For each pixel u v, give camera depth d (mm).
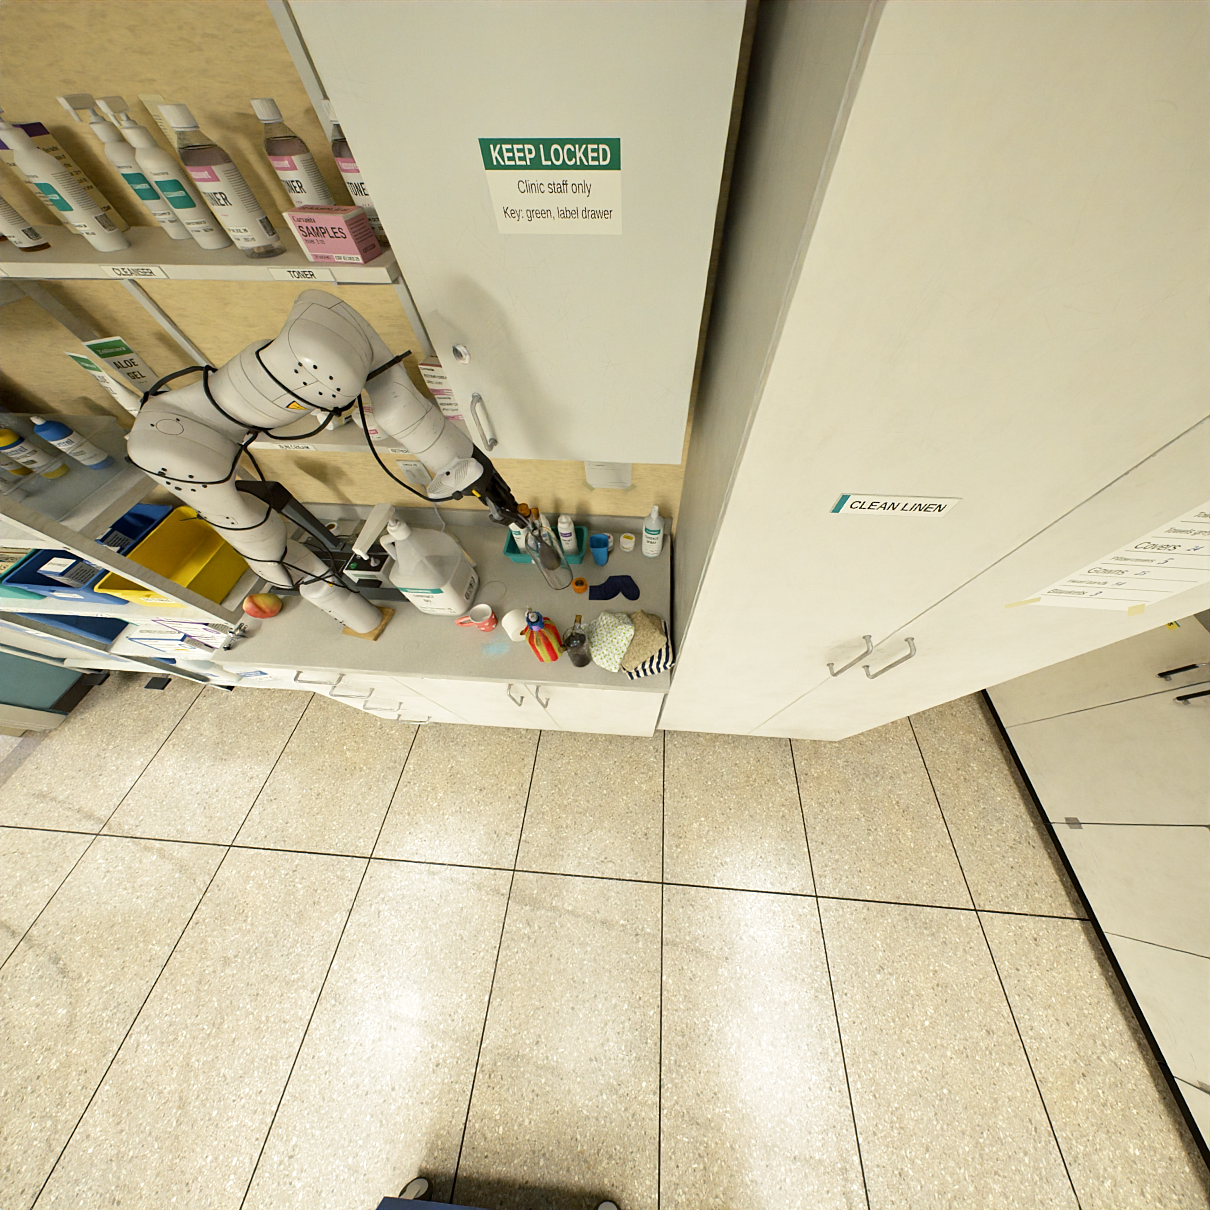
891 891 1434
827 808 1590
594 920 1393
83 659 1807
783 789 1632
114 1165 1095
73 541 785
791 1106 1146
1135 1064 1188
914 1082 1171
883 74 194
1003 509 442
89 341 734
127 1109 1152
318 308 342
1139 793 1223
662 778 1659
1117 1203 1047
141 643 1374
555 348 571
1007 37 183
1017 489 415
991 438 365
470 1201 1056
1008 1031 1230
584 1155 1099
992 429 357
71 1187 1074
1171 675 1164
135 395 774
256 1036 1235
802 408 352
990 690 1758
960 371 315
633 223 444
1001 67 190
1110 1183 1065
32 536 786
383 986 1299
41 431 813
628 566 1187
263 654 1024
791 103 300
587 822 1568
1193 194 222
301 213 492
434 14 335
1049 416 343
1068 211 232
